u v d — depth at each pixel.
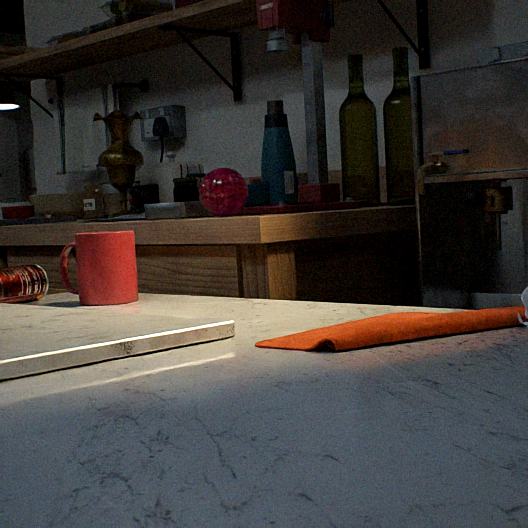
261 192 2.090
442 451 0.465
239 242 1.482
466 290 1.730
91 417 0.585
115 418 0.578
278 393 0.627
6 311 1.097
